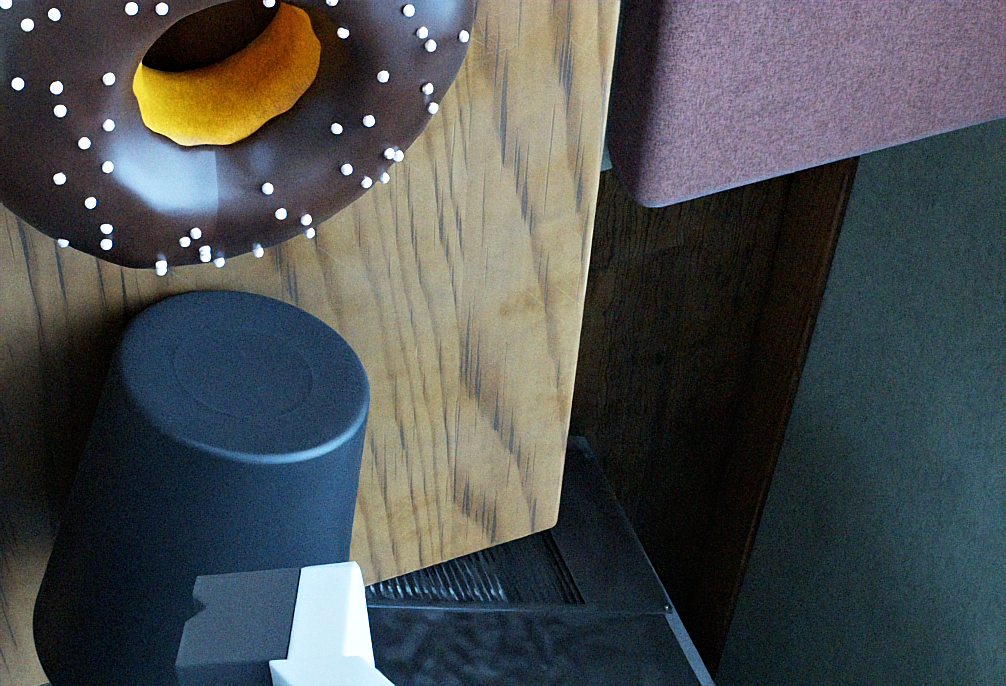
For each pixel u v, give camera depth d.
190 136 0.349
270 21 0.373
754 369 2.007
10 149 0.322
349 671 0.144
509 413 0.517
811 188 1.756
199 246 0.354
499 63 0.409
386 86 0.342
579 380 1.913
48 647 0.436
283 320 0.426
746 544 2.169
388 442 0.504
